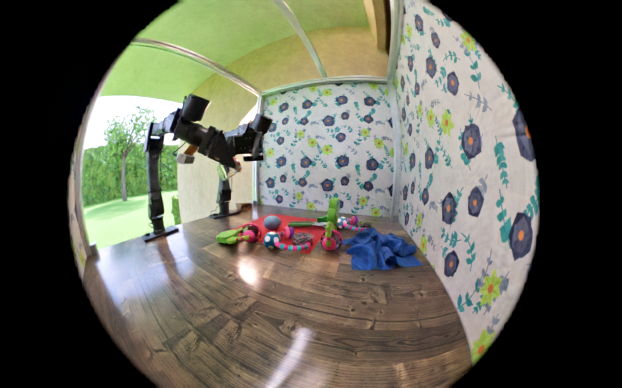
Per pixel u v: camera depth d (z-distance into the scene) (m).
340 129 0.836
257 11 0.443
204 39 0.617
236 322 0.165
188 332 0.111
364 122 0.774
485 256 0.091
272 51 1.016
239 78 0.700
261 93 0.946
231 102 1.293
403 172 0.672
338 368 0.095
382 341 0.126
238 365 0.089
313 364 0.105
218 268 0.303
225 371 0.072
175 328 0.105
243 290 0.245
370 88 0.708
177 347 0.073
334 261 0.374
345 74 0.847
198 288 0.218
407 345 0.101
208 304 0.186
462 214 0.187
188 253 0.337
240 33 0.731
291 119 0.937
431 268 0.275
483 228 0.112
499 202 0.073
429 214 0.359
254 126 0.486
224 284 0.252
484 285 0.068
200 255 0.343
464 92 0.101
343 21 0.608
